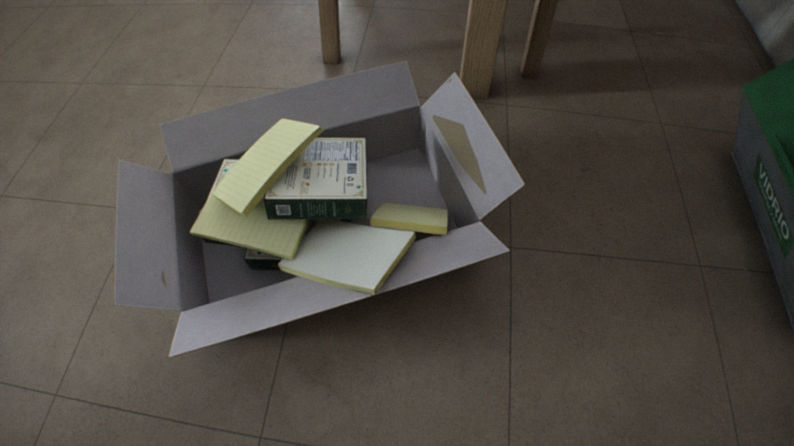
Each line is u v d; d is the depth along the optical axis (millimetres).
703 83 874
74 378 560
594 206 705
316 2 1027
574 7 1017
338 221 582
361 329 601
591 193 719
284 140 551
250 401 549
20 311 611
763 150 601
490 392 555
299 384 562
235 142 630
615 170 745
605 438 520
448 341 592
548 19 749
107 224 694
